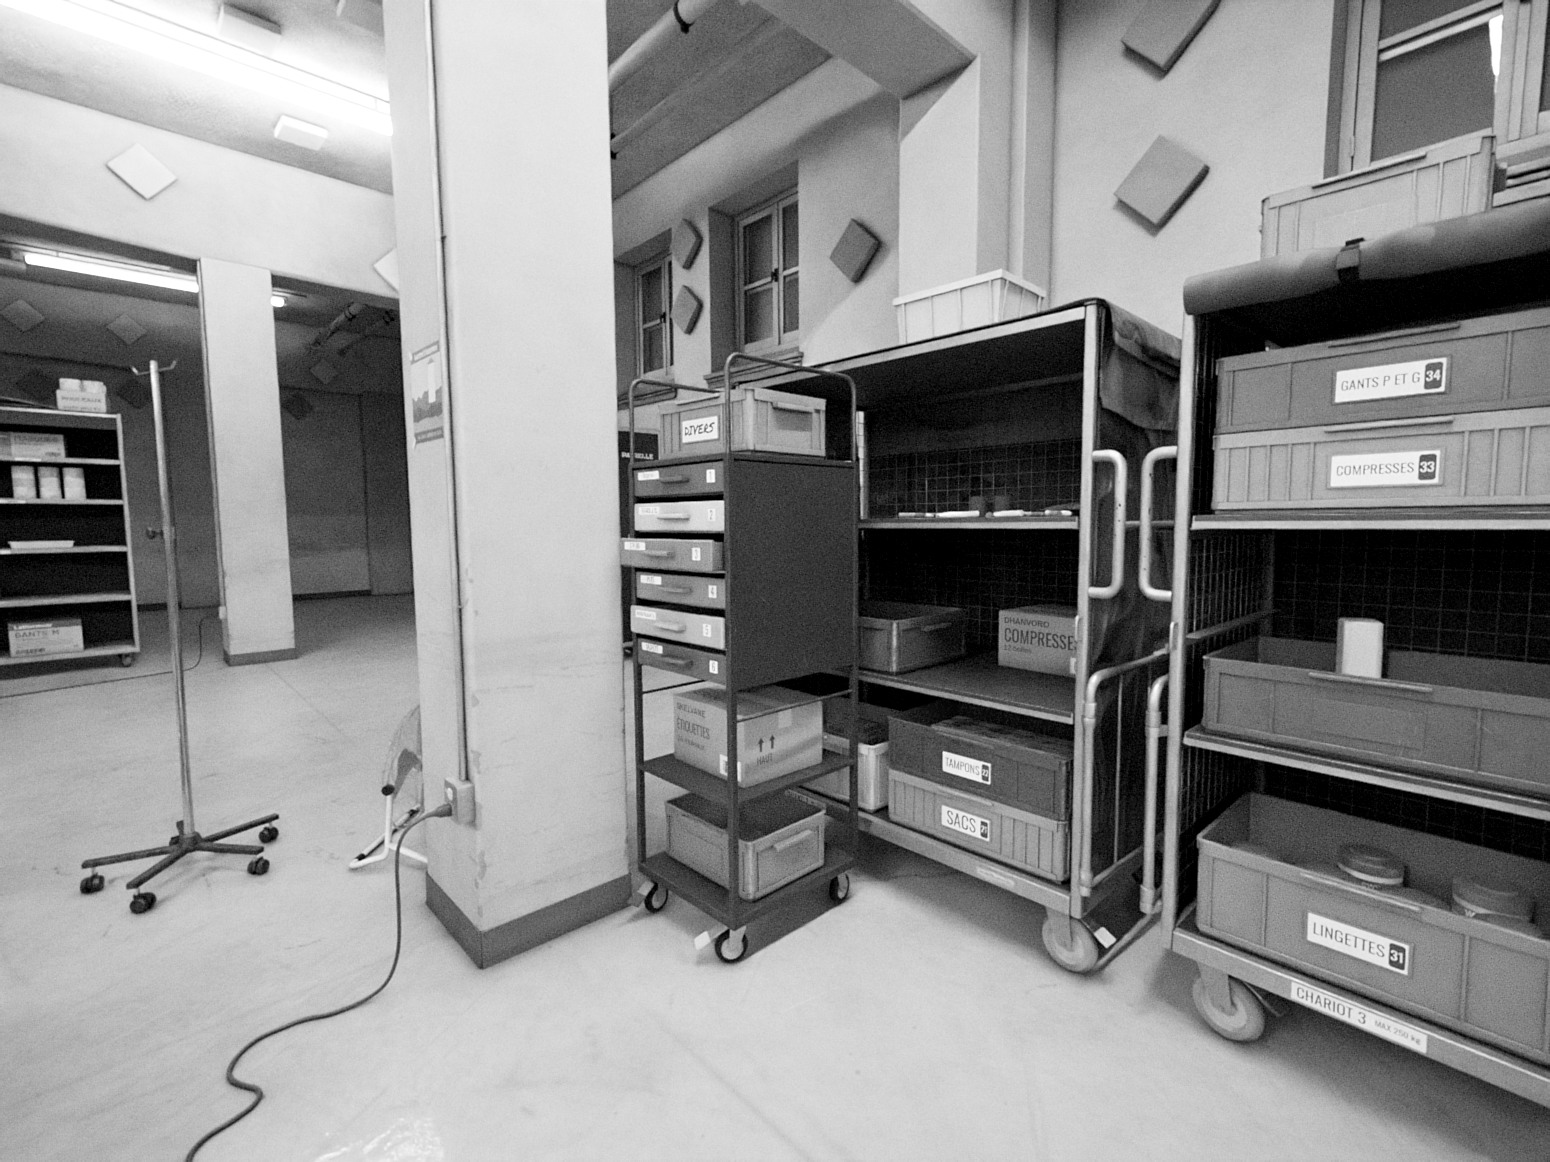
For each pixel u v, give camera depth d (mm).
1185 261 3192
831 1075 1506
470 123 1745
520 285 1848
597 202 1984
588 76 1947
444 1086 1488
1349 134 2960
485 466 1811
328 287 6288
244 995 1783
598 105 1971
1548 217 1084
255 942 2007
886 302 4410
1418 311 1699
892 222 4341
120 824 2809
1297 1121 1391
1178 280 3217
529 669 1919
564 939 2001
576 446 1978
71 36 4411
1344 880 1477
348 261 6298
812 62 4658
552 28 1872
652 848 2549
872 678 2191
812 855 2057
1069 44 3510
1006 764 1893
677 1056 1562
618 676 2108
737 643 1782
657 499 2105
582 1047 1592
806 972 1846
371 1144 1354
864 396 2777
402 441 11655
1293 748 1452
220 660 6160
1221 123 3064
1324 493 1383
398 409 11591
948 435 2767
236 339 5795
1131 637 1878
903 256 3579
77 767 3476
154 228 5431
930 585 2883
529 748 1931
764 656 1850
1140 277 3332
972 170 3273
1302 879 1444
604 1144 1346
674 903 2183
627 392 6938
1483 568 1736
